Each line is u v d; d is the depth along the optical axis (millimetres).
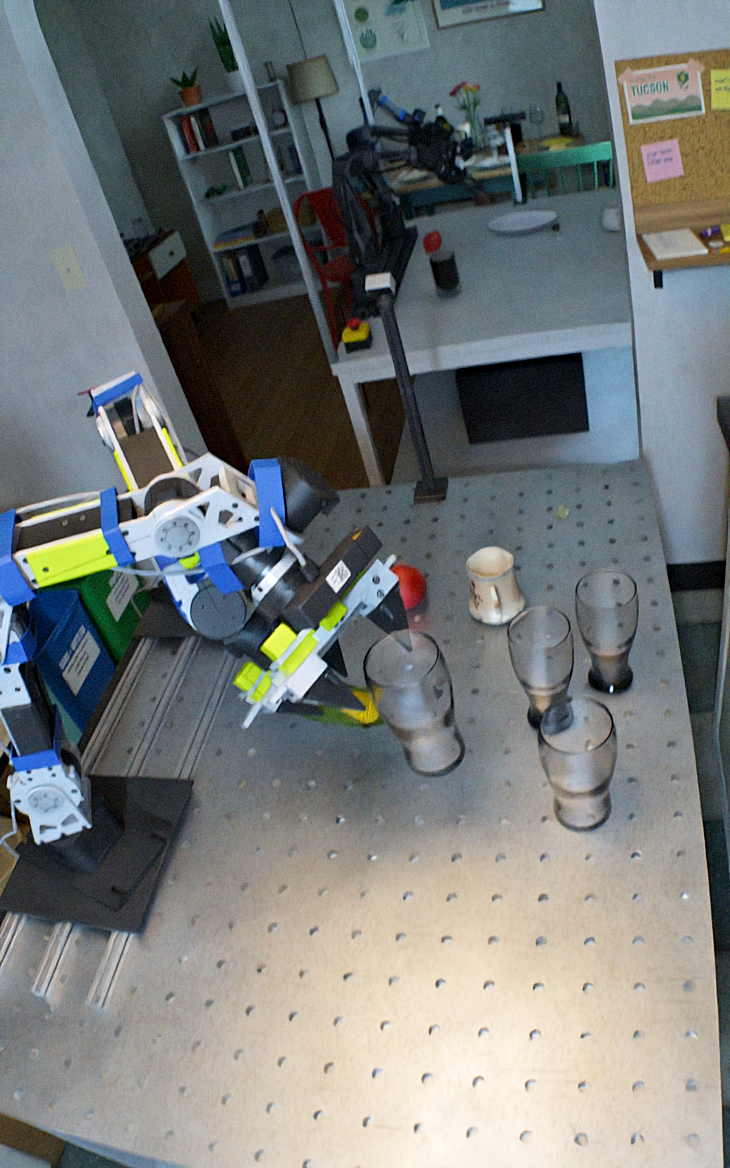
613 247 2345
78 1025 793
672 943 714
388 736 1030
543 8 3759
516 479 1417
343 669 996
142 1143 671
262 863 921
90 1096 721
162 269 4404
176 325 2292
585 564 1200
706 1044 624
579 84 4024
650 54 1259
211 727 1119
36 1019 808
